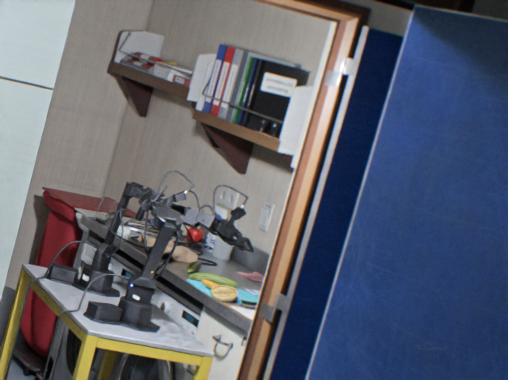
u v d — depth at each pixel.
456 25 2.379
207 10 7.196
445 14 2.411
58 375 6.701
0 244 3.971
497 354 2.158
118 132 7.910
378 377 2.413
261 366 4.937
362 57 4.682
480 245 2.234
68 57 7.713
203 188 6.925
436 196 2.352
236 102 6.229
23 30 3.848
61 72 7.720
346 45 4.761
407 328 2.364
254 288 5.922
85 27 7.704
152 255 5.229
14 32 3.841
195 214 5.570
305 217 4.855
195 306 5.624
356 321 2.495
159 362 5.717
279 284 4.892
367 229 2.511
